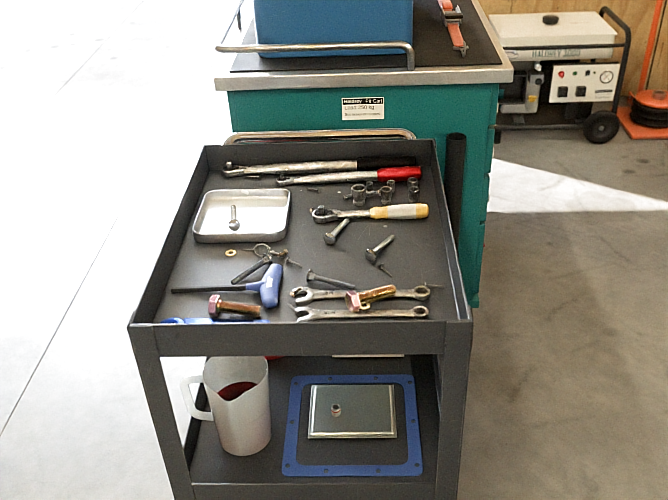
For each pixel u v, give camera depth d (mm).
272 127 1516
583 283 2340
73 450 1838
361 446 1231
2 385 2049
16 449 1849
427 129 1509
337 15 1444
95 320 2281
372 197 1283
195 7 5380
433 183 1317
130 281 2452
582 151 3133
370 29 1458
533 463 1746
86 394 2005
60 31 4995
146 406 1957
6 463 1812
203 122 3566
